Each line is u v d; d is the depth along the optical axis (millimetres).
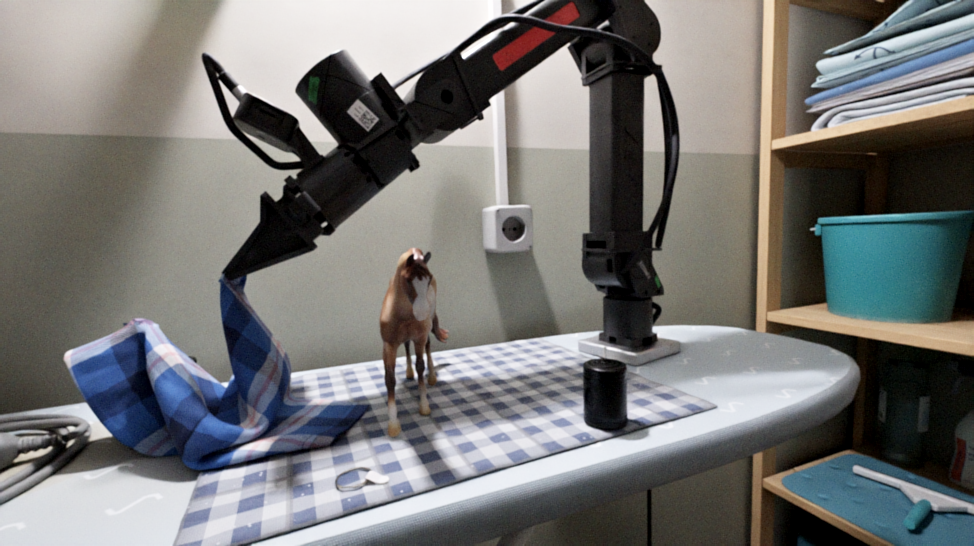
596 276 533
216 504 265
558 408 387
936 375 914
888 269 711
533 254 700
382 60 592
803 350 529
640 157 506
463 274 660
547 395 417
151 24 499
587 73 516
